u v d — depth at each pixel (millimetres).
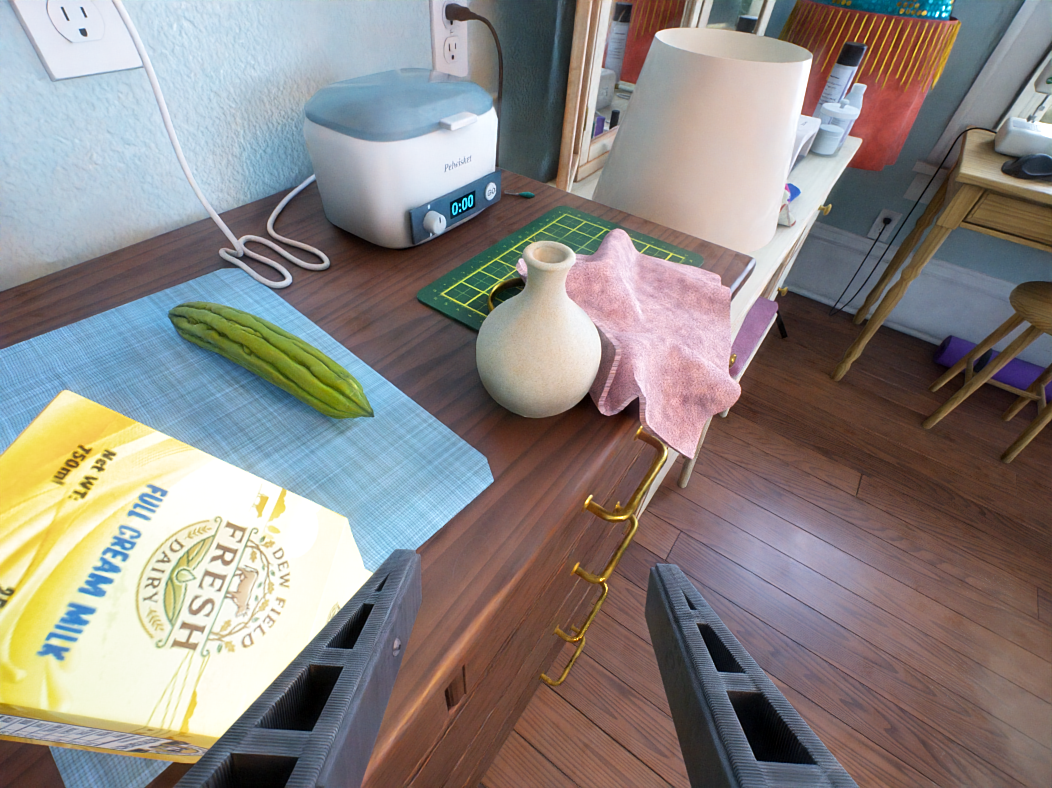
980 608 1220
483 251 478
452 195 468
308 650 70
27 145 391
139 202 470
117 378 334
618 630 1130
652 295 435
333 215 474
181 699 141
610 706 1023
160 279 419
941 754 1000
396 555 93
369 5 565
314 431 313
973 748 1011
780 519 1364
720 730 60
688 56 504
